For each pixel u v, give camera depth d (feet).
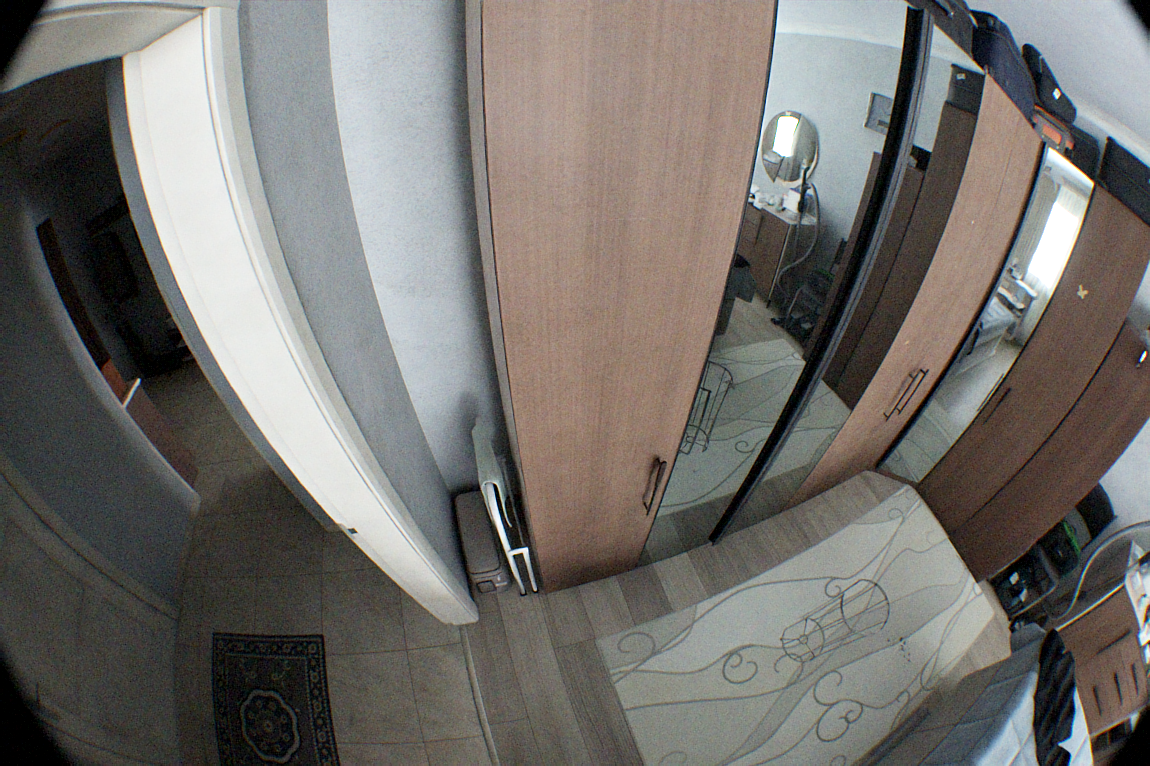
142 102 0.628
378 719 3.702
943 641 4.147
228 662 3.581
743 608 5.320
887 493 6.788
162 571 3.840
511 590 5.562
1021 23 1.456
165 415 7.335
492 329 3.762
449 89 2.640
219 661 3.520
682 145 1.749
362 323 3.051
